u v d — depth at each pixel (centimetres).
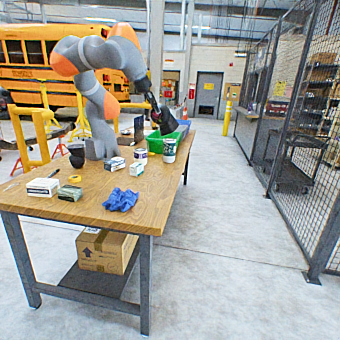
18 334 113.9
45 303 130.6
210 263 167.5
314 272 153.3
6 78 669.0
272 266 167.7
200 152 467.7
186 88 965.8
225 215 233.7
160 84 435.2
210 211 240.0
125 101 797.8
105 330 117.9
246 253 179.9
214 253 178.0
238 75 932.9
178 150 180.1
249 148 412.0
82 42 87.3
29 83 662.6
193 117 1037.4
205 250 180.9
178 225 212.3
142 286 100.7
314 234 209.3
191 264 165.6
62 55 93.6
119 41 76.0
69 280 124.5
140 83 87.2
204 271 159.8
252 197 277.4
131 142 197.0
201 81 985.8
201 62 941.8
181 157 161.8
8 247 173.0
